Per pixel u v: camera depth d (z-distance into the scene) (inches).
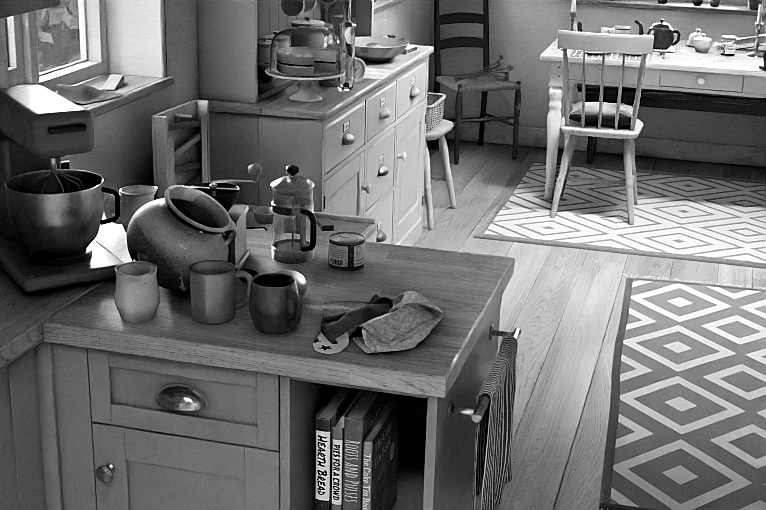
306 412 88.16
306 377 81.86
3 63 121.06
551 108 245.40
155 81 154.35
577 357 174.36
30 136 89.42
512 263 101.37
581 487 138.75
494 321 100.52
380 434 88.55
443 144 238.61
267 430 85.31
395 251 103.10
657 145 288.33
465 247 220.90
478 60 294.58
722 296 199.07
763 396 162.56
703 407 158.95
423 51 210.83
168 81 155.98
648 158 288.25
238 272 86.83
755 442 149.67
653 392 163.08
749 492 137.88
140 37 156.04
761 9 243.60
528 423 154.00
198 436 87.02
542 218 238.59
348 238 98.89
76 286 93.25
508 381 92.78
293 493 87.21
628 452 146.60
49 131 88.59
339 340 83.94
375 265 99.56
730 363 172.85
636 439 149.89
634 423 154.12
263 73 173.67
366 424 87.44
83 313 87.99
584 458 145.41
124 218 105.20
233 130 166.31
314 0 186.22
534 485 139.00
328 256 99.00
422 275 97.52
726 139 284.19
